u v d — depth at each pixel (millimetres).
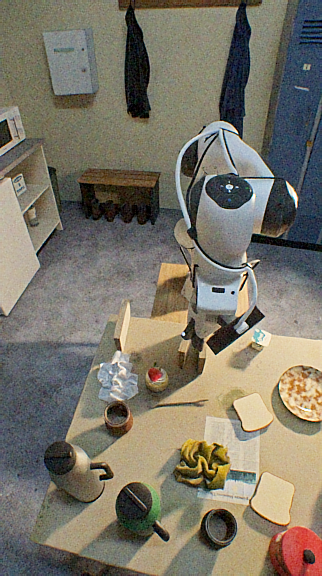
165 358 1076
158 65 2219
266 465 804
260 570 640
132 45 2053
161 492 770
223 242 436
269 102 2213
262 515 706
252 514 719
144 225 2944
